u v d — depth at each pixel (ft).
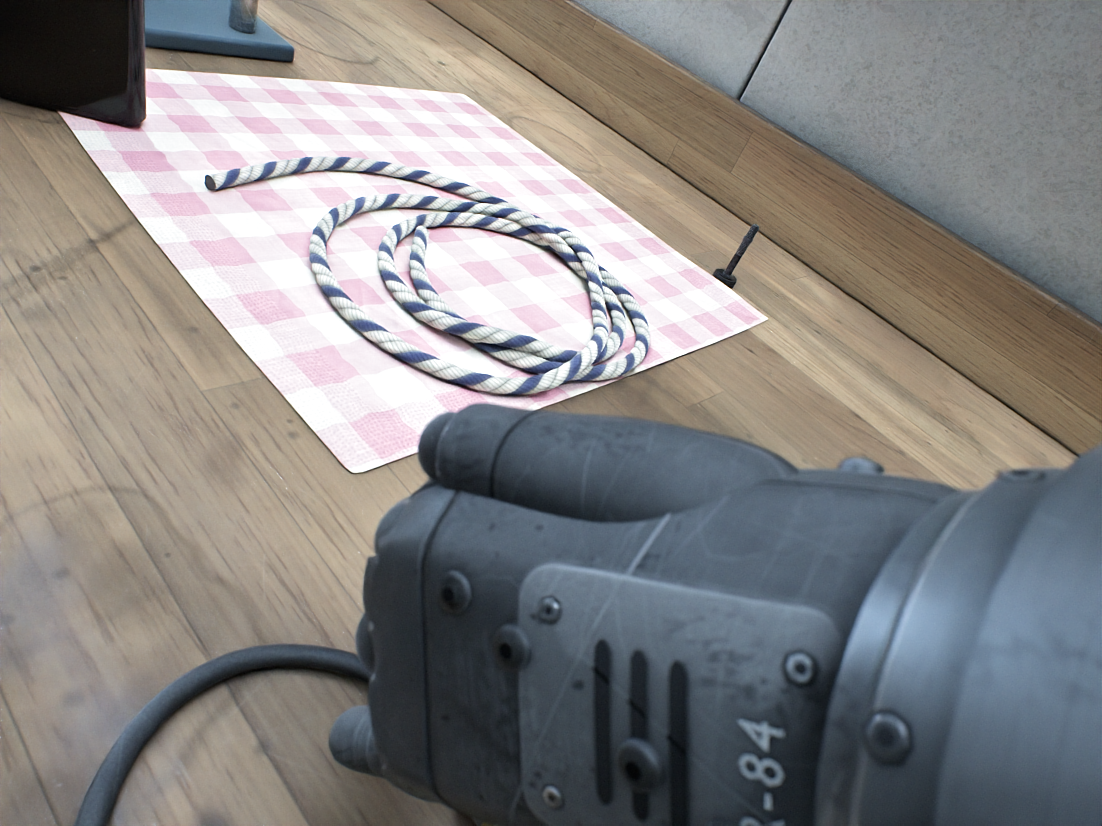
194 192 1.147
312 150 1.415
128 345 0.854
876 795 0.181
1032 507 0.202
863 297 1.922
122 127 1.217
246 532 0.722
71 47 1.120
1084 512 0.178
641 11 2.220
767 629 0.241
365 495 0.814
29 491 0.670
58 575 0.622
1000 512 0.204
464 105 1.961
